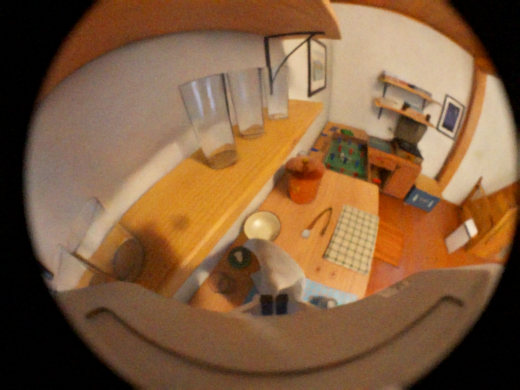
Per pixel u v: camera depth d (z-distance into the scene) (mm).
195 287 410
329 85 1500
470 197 782
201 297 395
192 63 213
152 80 160
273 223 603
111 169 143
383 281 943
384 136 1603
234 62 306
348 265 446
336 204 684
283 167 858
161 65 159
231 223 186
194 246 141
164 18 74
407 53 721
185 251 135
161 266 117
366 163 1064
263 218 621
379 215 1534
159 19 69
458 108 569
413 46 598
